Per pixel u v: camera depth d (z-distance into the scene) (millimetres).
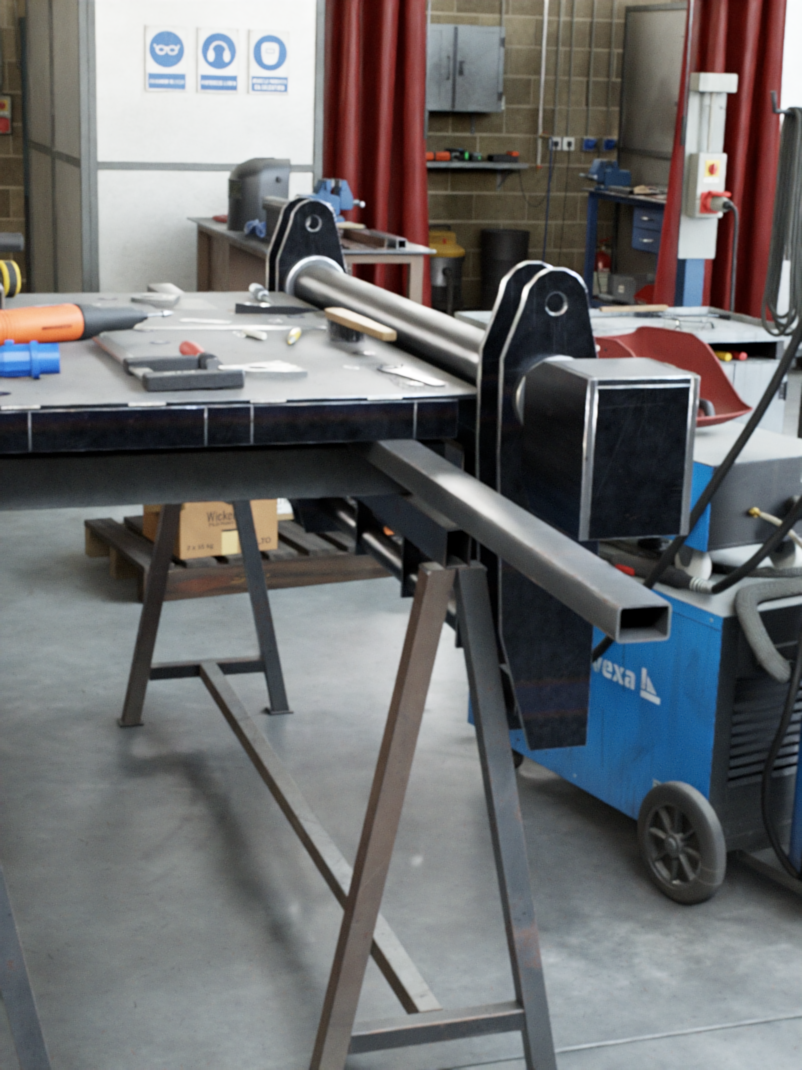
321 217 3653
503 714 2629
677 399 2214
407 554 3238
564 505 2261
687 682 3462
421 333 2885
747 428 3345
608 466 2208
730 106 9204
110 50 8258
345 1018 2677
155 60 8309
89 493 2572
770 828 3423
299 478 2666
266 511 5498
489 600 2575
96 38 8225
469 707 4162
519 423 2477
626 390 2189
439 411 2541
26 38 10264
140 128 8389
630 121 12370
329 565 5585
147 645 4298
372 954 2999
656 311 6539
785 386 6182
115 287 8541
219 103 8473
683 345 3815
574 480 2227
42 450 2380
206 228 8083
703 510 3407
